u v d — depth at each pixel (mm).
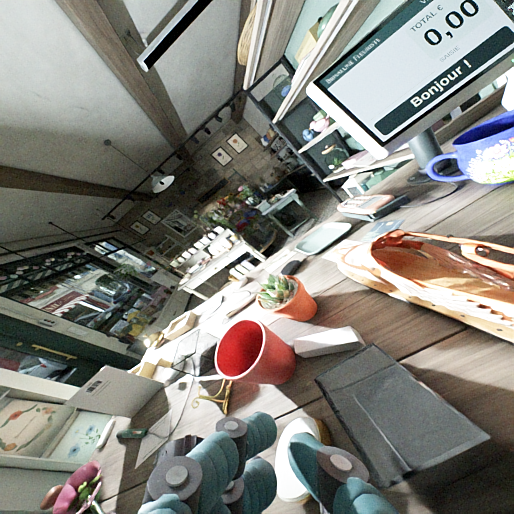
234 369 260
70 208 2849
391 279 227
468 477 123
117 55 1296
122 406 407
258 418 90
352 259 279
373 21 725
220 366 252
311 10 828
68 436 490
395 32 286
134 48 1500
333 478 68
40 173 1901
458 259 192
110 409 398
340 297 313
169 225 5038
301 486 151
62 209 2728
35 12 1002
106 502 283
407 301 232
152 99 1858
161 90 2069
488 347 163
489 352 160
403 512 127
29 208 2247
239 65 2538
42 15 1028
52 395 507
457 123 499
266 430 86
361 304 277
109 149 2314
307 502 150
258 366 213
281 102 1209
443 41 285
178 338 604
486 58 286
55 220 2851
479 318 170
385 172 1102
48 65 1227
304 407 216
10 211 2083
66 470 449
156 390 436
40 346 1939
